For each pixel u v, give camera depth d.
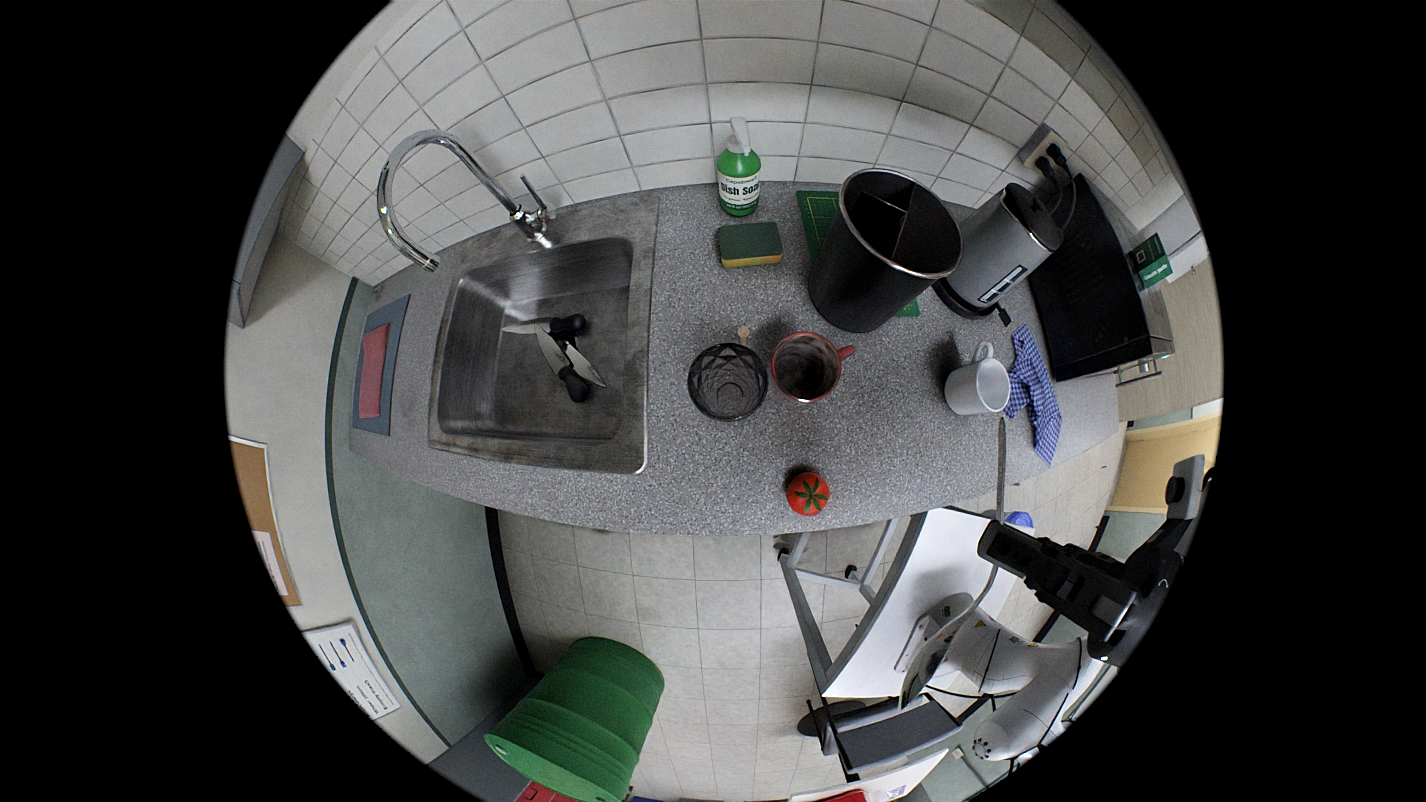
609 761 0.323
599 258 0.544
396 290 0.528
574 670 0.766
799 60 0.245
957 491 0.362
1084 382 0.370
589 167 0.426
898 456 0.383
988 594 0.344
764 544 1.178
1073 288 0.295
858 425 0.396
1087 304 0.265
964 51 0.144
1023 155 0.268
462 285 0.506
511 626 1.015
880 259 0.243
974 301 0.382
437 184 0.336
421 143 0.170
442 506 0.877
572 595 1.142
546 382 0.612
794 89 0.296
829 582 0.941
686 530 0.378
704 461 0.398
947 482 0.367
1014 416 0.377
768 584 1.133
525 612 1.108
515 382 0.617
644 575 1.165
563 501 0.393
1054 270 0.339
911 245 0.343
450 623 0.631
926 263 0.322
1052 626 0.666
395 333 0.485
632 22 0.178
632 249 0.503
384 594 0.370
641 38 0.205
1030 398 0.366
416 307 0.500
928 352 0.412
